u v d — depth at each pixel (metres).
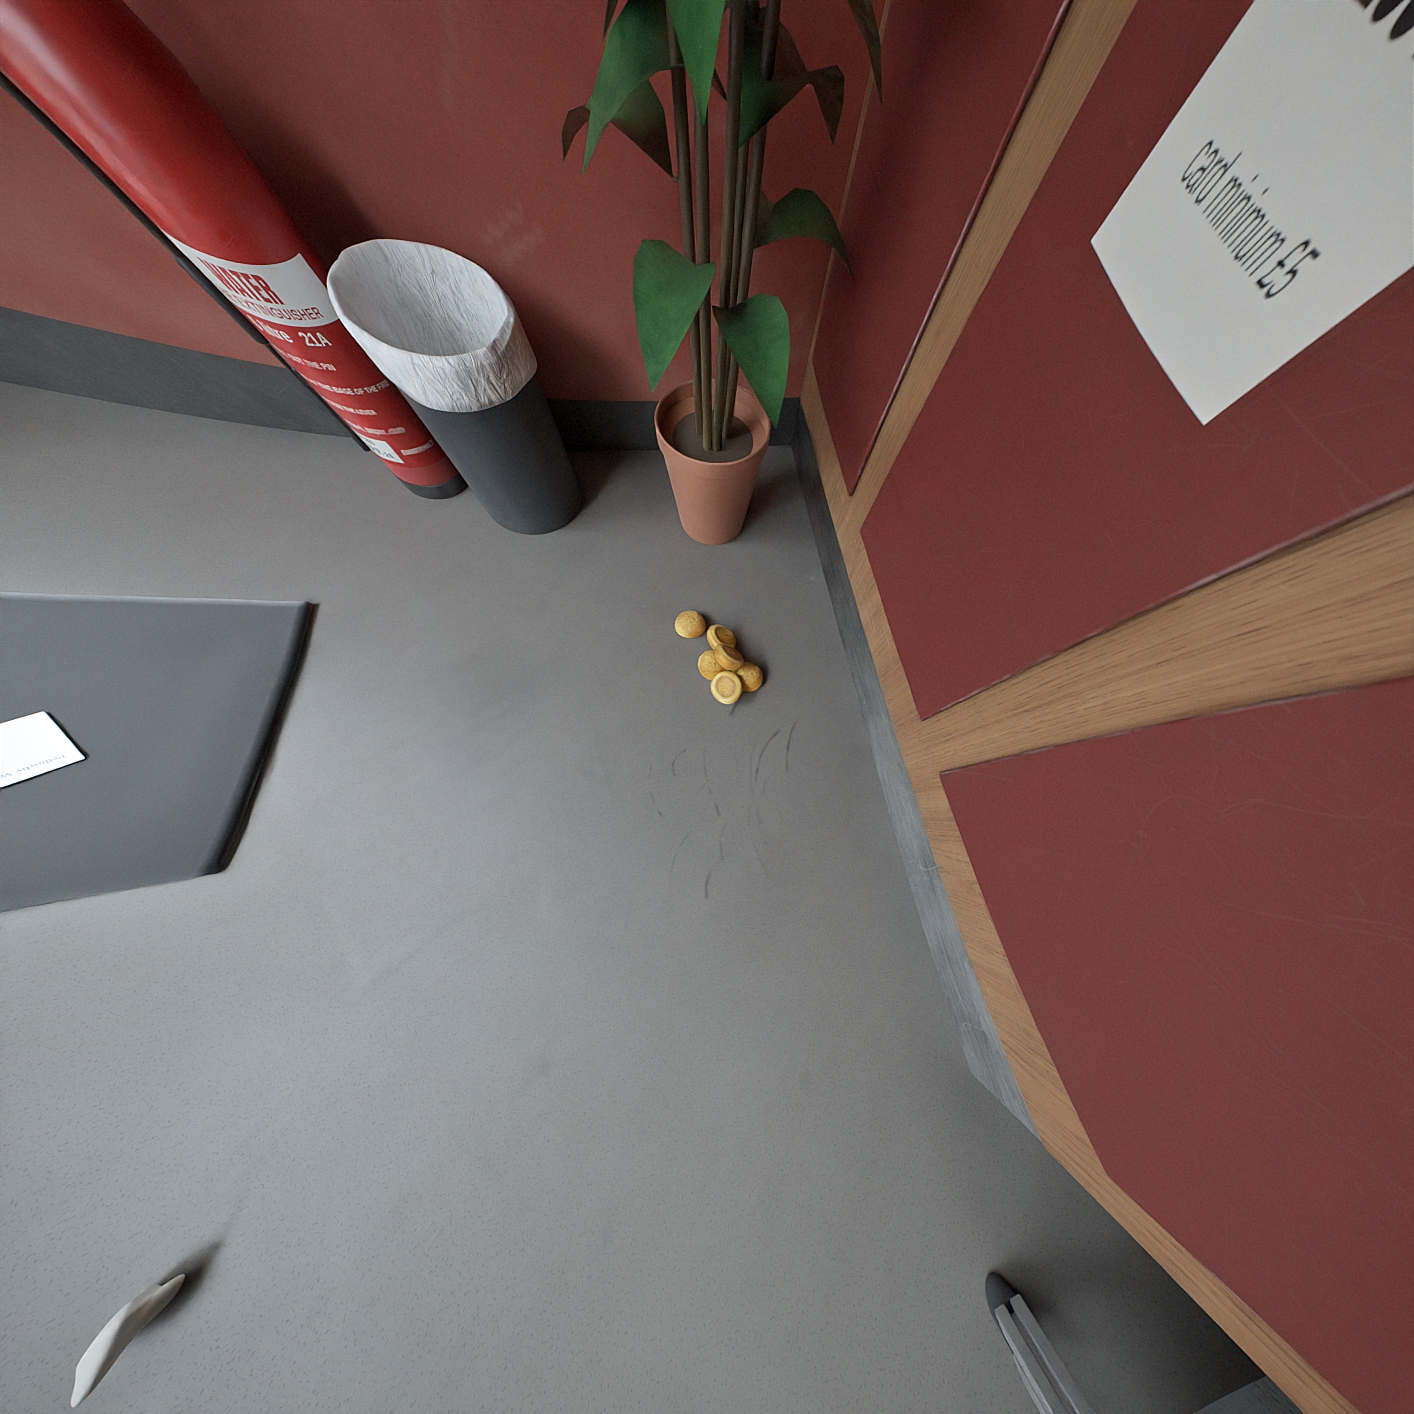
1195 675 0.284
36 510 0.824
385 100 0.625
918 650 0.554
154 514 0.841
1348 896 0.245
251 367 0.852
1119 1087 0.376
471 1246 0.515
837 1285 0.520
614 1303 0.506
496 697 0.753
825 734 0.766
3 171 0.707
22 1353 0.506
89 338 0.840
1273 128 0.266
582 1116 0.548
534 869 0.648
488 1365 0.494
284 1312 0.505
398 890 0.630
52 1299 0.514
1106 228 0.328
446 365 0.608
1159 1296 0.548
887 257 0.577
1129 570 0.305
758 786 0.721
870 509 0.650
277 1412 0.490
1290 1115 0.288
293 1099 0.551
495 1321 0.501
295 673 0.747
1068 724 0.363
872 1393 0.503
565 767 0.712
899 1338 0.514
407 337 0.723
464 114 0.629
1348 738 0.235
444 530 0.886
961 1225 0.544
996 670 0.423
